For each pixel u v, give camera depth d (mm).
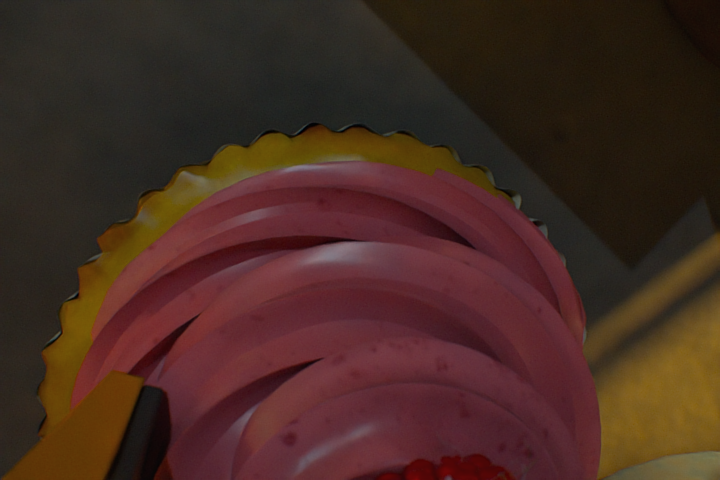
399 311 89
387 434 79
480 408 82
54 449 73
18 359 131
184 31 123
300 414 83
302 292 87
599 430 101
